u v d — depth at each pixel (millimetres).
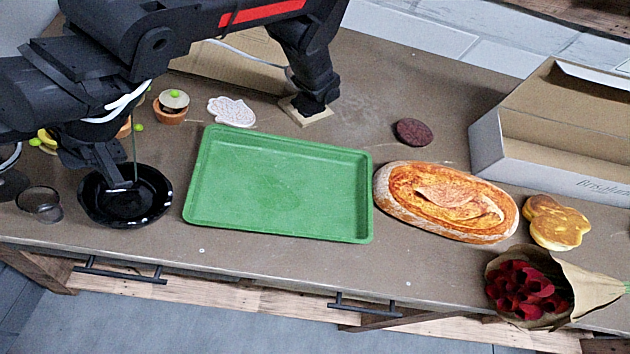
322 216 780
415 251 804
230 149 798
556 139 1038
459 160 963
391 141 934
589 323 833
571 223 891
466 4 996
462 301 777
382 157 902
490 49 1118
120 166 650
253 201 756
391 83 1032
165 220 696
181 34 341
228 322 1473
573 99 909
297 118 869
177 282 1286
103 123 395
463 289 791
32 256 892
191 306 1466
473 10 1010
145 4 302
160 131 780
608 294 782
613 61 1118
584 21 990
